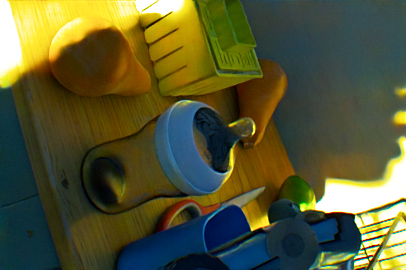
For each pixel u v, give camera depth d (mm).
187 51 497
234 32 551
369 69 671
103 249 358
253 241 154
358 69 678
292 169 685
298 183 597
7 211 384
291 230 155
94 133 408
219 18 513
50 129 371
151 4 534
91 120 412
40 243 362
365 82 672
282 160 672
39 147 358
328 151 689
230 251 152
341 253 158
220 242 369
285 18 738
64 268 338
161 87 511
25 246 371
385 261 635
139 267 339
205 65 482
